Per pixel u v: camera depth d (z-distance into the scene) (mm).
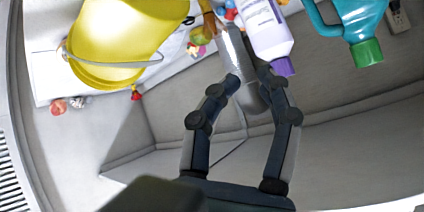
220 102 141
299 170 334
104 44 221
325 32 282
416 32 324
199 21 575
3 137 459
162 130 1153
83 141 868
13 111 576
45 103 704
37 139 664
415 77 353
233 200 76
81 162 822
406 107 324
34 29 254
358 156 271
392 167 185
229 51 620
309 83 594
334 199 202
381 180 178
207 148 121
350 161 272
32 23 235
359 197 176
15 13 615
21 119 604
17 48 642
